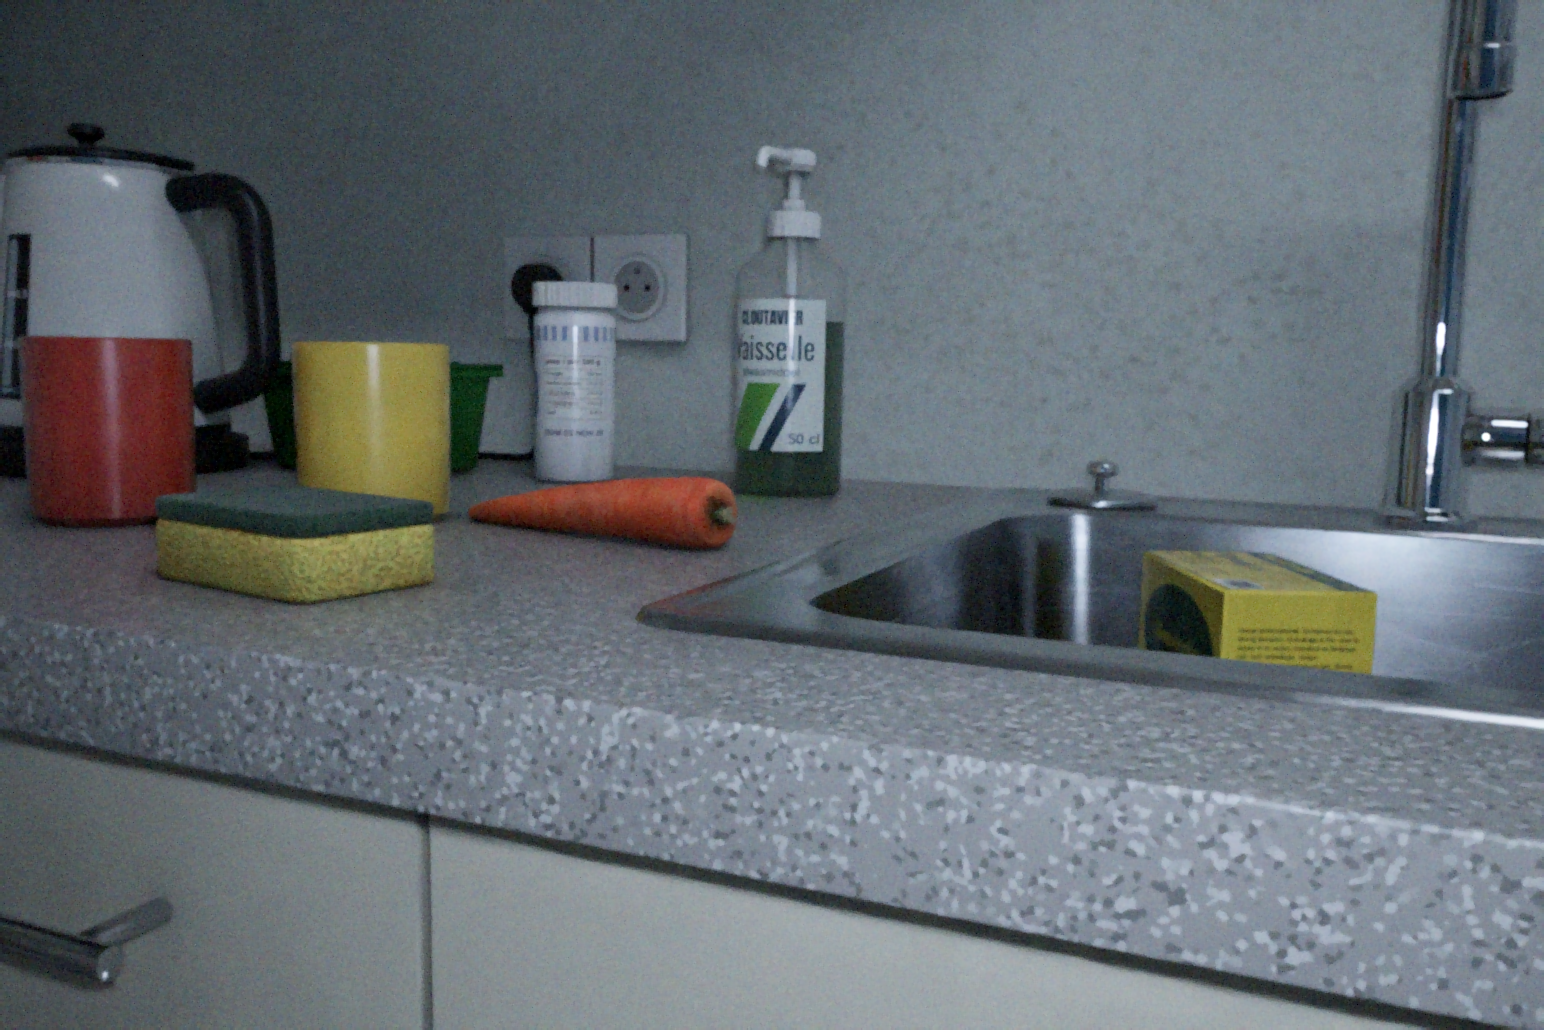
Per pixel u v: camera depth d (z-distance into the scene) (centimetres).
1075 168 89.6
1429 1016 30.8
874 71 94.6
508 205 108.6
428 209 111.9
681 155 101.6
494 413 111.4
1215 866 28.5
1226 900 28.5
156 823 47.9
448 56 109.4
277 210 118.7
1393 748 32.0
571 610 46.8
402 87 111.6
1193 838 28.7
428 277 112.7
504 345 110.3
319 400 65.9
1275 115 84.2
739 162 99.7
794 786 32.5
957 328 94.2
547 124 106.2
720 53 99.4
